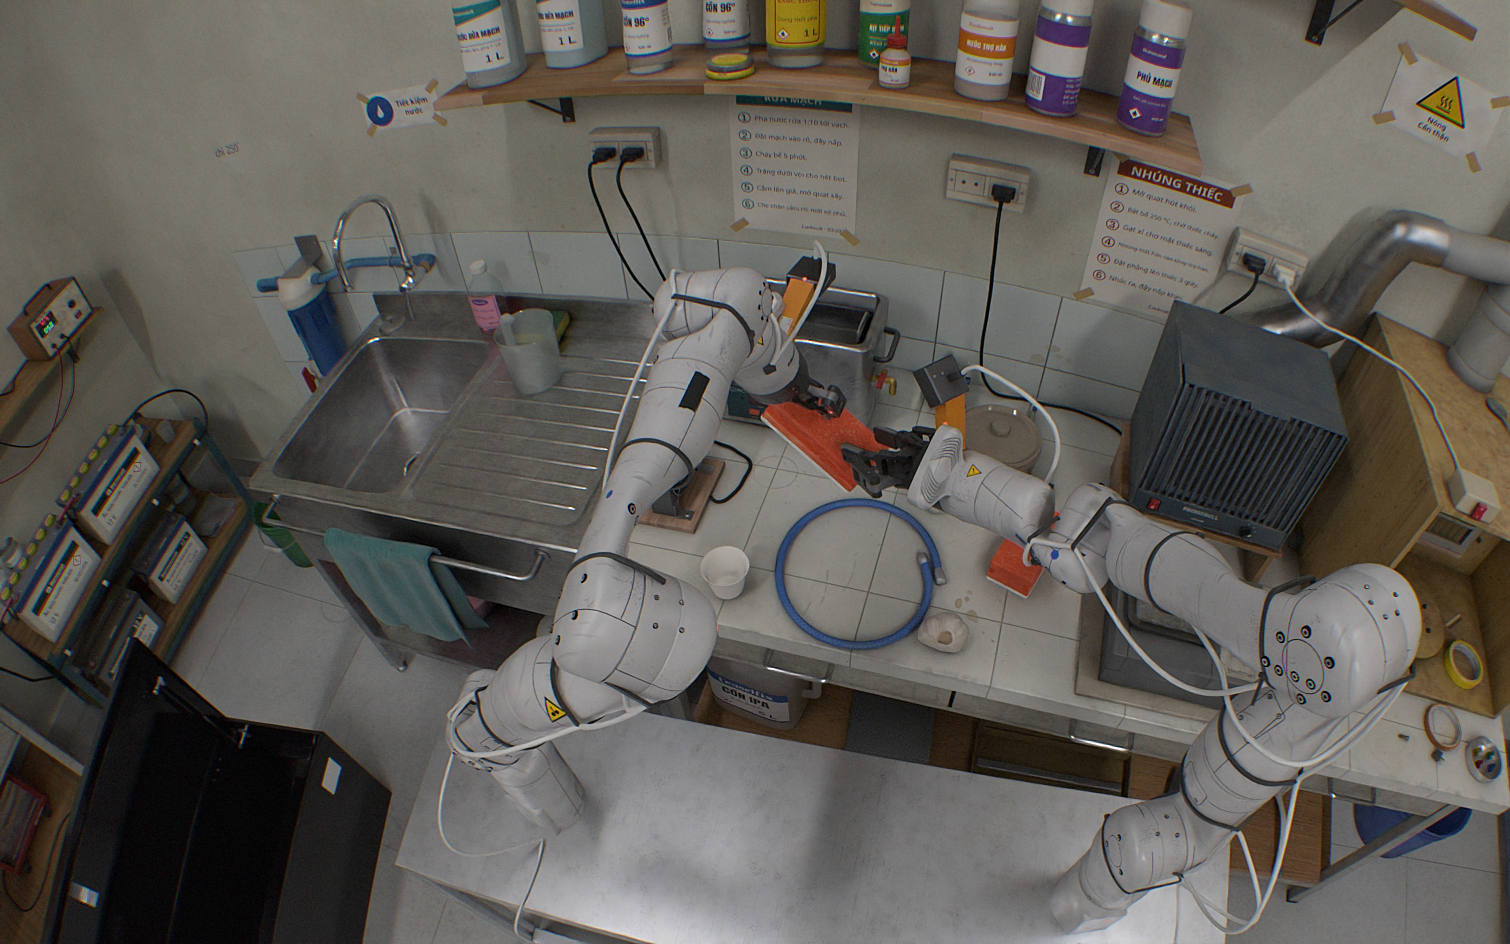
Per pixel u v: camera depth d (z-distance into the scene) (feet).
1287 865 5.521
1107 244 3.757
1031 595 4.106
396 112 3.615
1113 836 2.834
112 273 4.966
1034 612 4.057
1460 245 2.668
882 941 3.567
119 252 4.712
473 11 2.587
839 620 3.998
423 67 3.331
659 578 1.878
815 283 2.784
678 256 4.470
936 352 4.729
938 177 3.679
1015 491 2.636
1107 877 2.953
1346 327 3.337
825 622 3.990
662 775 3.915
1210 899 3.668
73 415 5.304
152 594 6.660
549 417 4.585
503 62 2.891
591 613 1.777
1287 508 3.594
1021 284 4.149
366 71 3.326
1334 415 3.141
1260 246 3.357
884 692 4.460
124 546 5.498
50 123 3.262
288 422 6.760
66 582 4.865
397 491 4.279
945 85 2.869
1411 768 3.679
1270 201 3.198
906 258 4.188
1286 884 6.004
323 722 6.417
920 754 5.733
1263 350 3.344
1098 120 2.782
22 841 4.668
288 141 3.776
